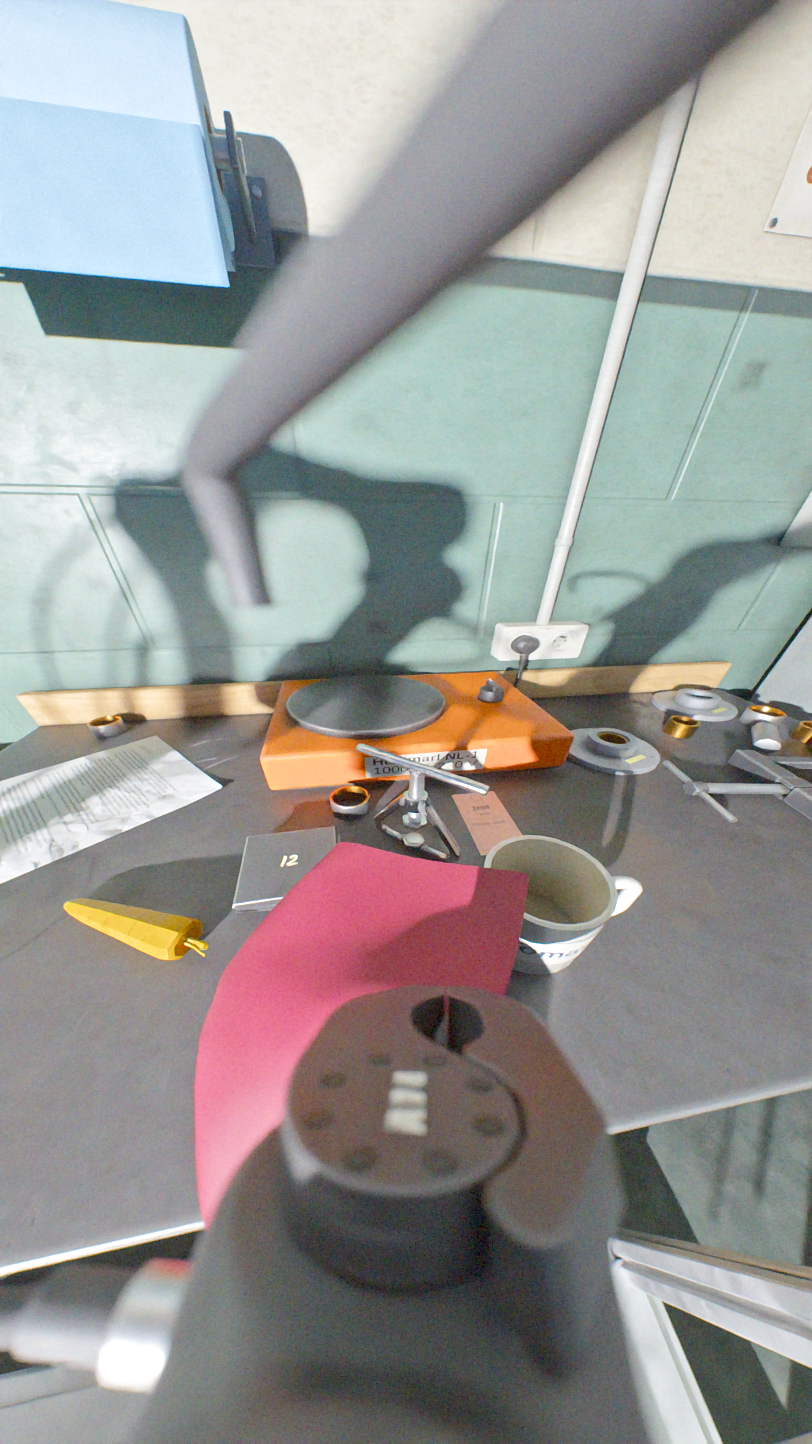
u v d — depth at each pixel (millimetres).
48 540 466
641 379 450
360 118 313
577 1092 76
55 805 419
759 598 673
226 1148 161
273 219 339
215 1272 53
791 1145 675
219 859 353
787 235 392
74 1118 196
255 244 344
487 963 185
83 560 484
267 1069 171
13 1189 174
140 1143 188
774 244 395
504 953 191
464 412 446
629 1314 461
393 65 300
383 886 253
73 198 254
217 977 259
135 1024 233
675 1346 448
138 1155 184
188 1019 236
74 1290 61
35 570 484
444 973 180
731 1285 326
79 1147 186
